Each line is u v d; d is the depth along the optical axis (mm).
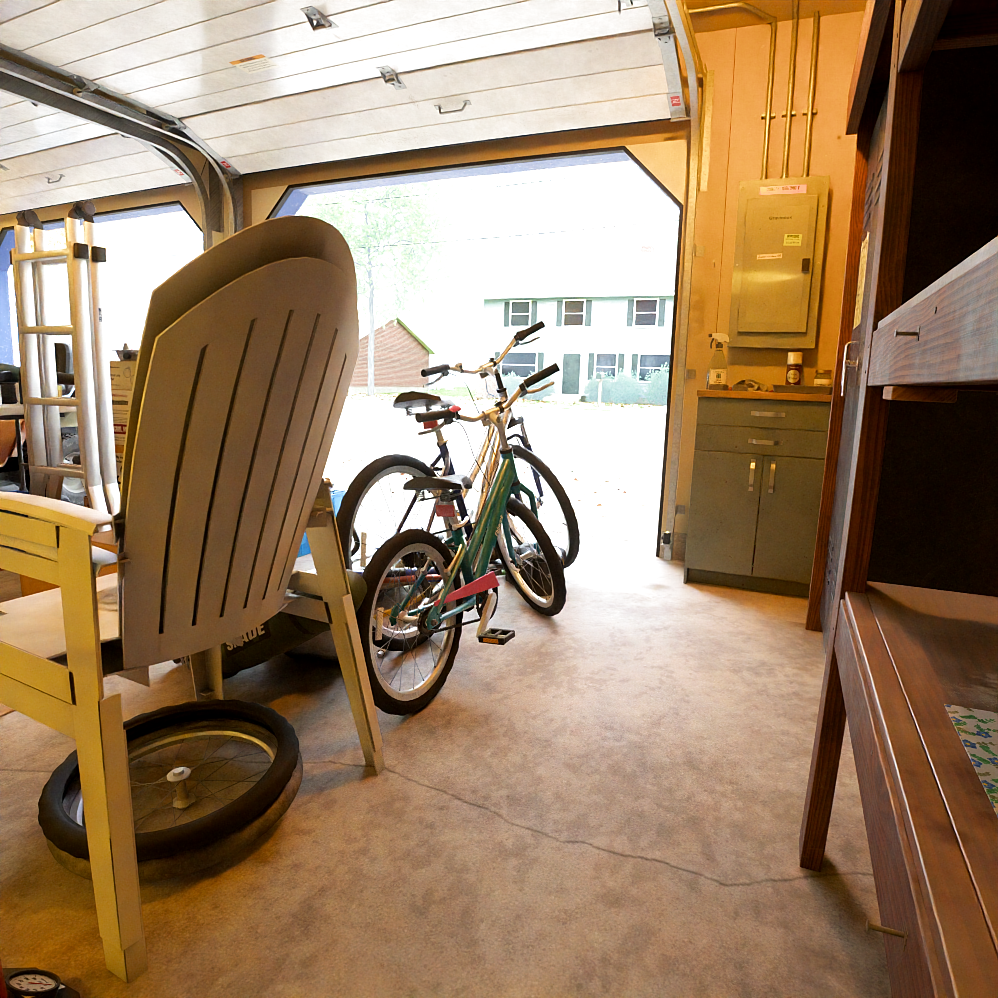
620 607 2713
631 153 3244
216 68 2984
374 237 28759
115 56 2857
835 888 1185
